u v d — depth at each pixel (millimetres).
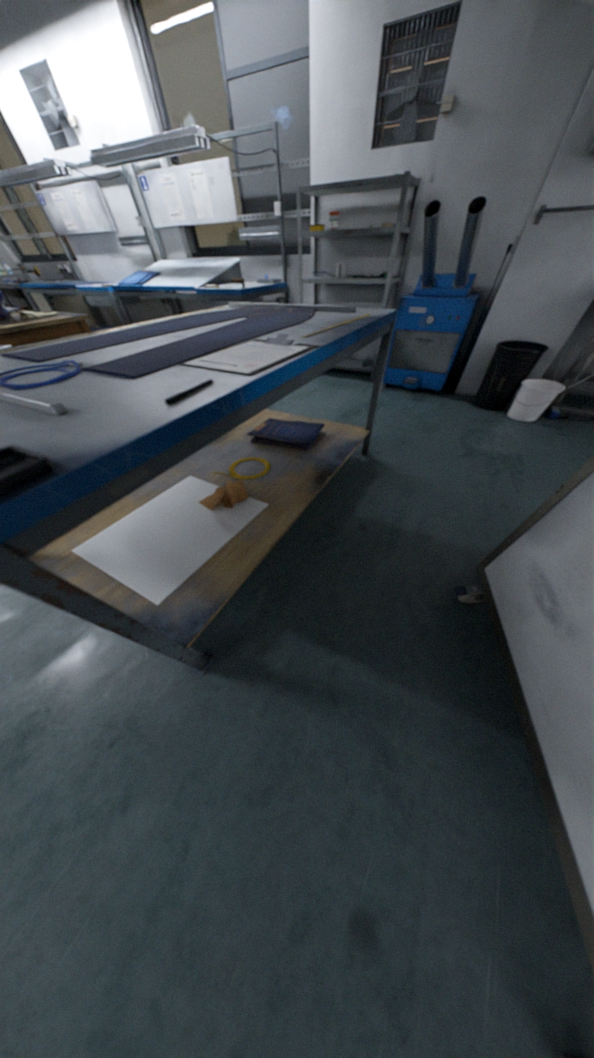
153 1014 487
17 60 2393
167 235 2921
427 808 659
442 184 1914
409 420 2154
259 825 646
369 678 862
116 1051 465
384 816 651
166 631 791
